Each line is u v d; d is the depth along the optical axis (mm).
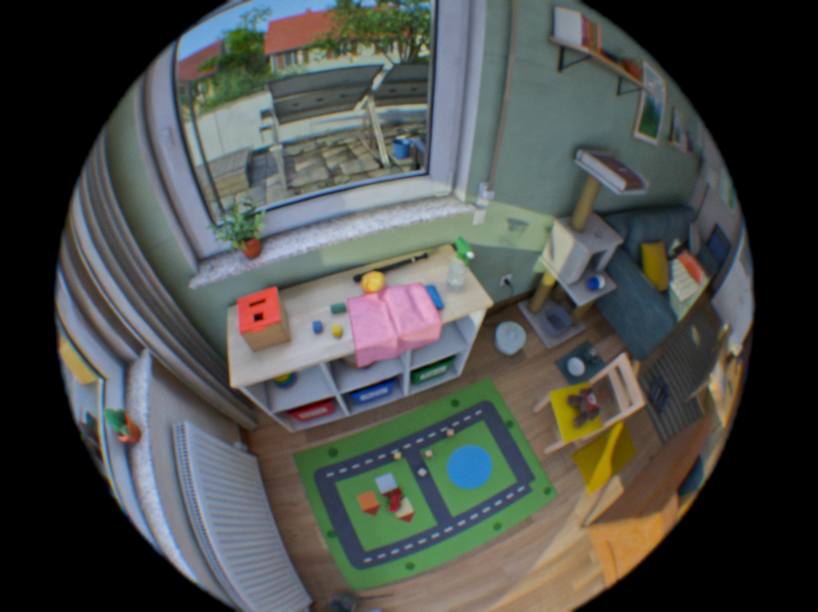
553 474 1290
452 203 1172
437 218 1121
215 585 342
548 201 1363
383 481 1305
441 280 1175
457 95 875
